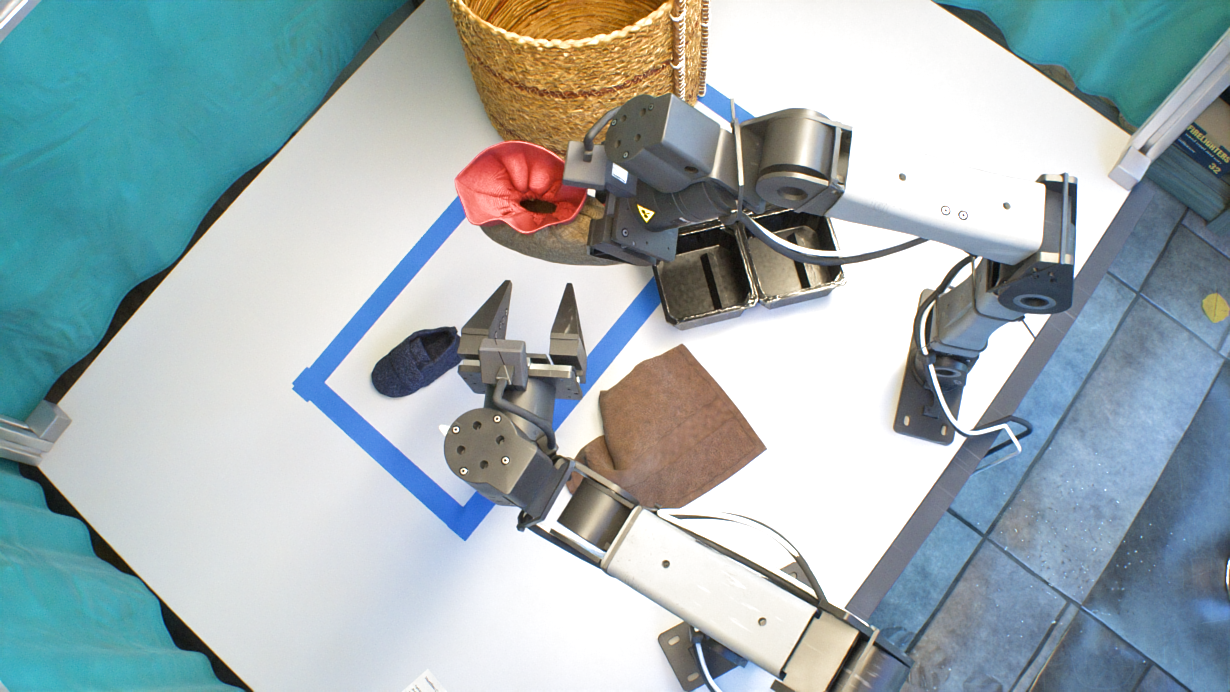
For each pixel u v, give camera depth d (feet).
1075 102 4.204
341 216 4.227
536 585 3.770
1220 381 6.585
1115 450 6.501
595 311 4.052
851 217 2.492
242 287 4.164
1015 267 2.652
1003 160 4.144
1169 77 3.764
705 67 3.989
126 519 3.916
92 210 3.607
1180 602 6.198
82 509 3.936
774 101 4.269
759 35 4.363
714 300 4.019
